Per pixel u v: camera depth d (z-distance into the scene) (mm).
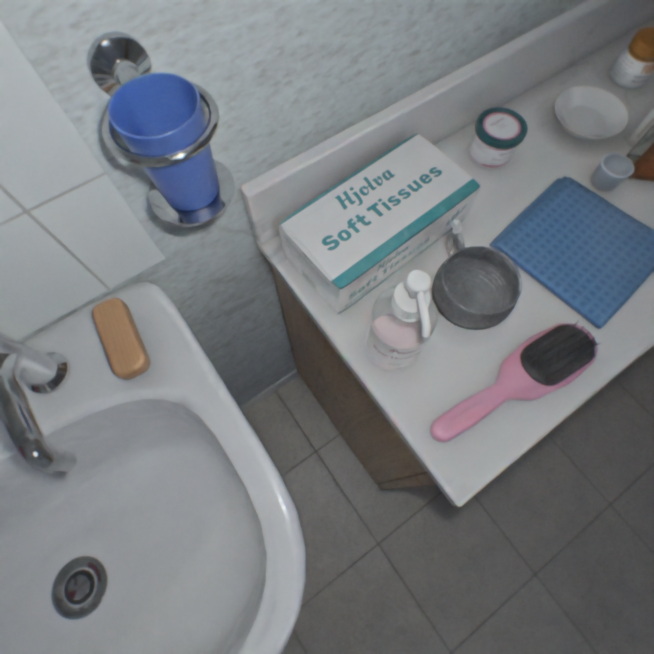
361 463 1126
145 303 495
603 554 1123
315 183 524
